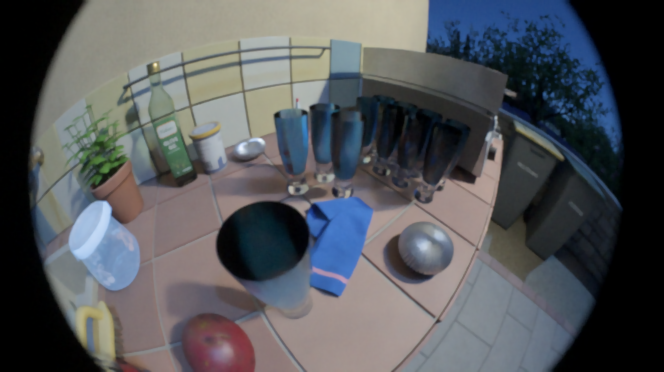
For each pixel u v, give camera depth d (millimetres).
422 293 182
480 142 326
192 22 252
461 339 560
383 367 112
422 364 506
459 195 334
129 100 234
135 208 245
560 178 661
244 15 324
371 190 351
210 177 379
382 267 220
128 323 84
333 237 251
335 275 205
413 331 143
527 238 970
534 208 1165
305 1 387
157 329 103
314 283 200
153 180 357
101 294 86
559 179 677
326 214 276
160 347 86
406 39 726
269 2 336
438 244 204
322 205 287
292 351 130
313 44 484
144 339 80
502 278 800
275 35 410
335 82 615
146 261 183
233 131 479
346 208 292
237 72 400
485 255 1002
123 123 244
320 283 199
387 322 157
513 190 1023
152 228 239
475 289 808
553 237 655
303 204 318
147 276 161
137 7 119
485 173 409
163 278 169
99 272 83
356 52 595
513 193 1028
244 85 432
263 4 331
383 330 150
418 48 821
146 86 254
